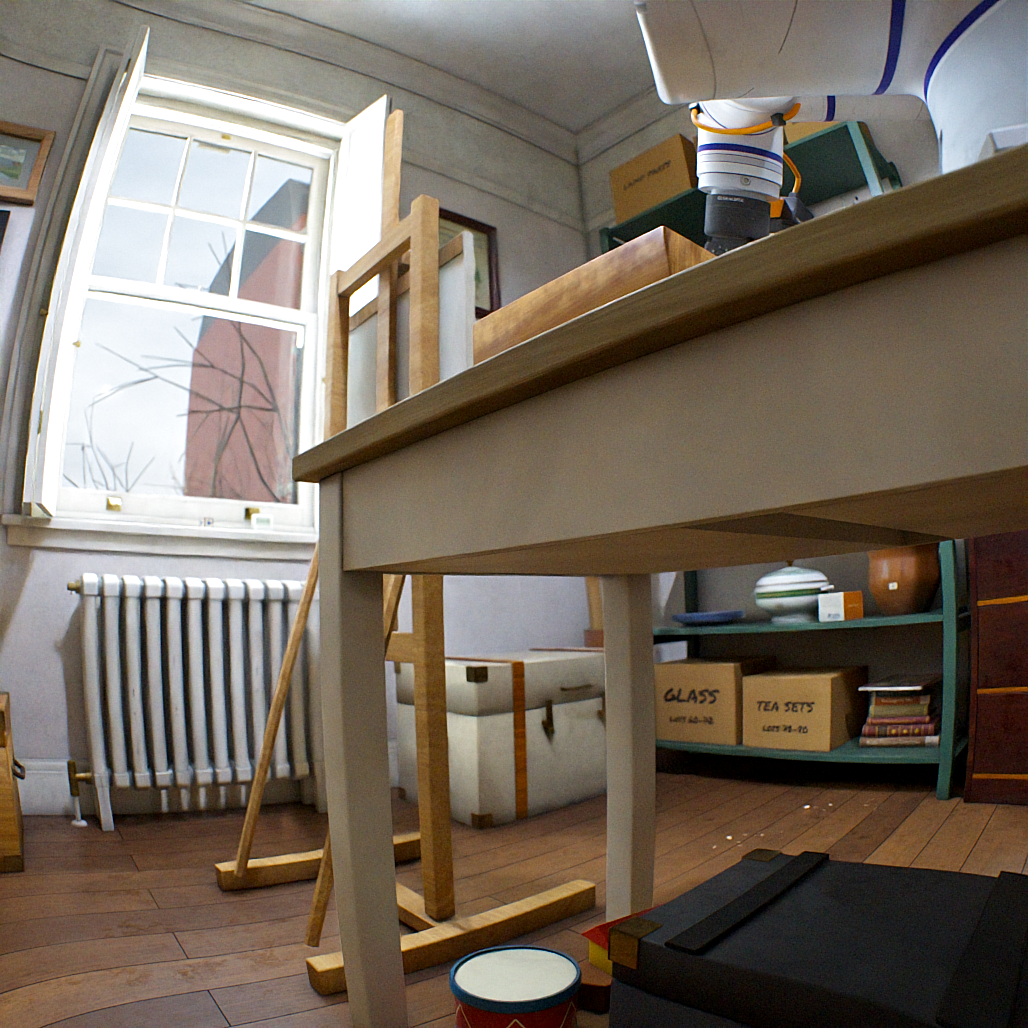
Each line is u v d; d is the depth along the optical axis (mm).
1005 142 232
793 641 2276
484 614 2558
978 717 1348
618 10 2255
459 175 2750
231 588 1806
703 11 331
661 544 570
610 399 478
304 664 1968
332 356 1476
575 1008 700
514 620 2643
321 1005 792
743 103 506
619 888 1038
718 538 537
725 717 2074
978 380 273
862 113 504
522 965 757
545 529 523
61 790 1529
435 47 2504
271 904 1166
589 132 3127
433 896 1053
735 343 397
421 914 1076
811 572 1991
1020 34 258
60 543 1655
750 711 2002
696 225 2452
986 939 433
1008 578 1327
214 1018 711
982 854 1021
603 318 446
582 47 2511
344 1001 811
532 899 1128
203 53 2047
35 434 1431
